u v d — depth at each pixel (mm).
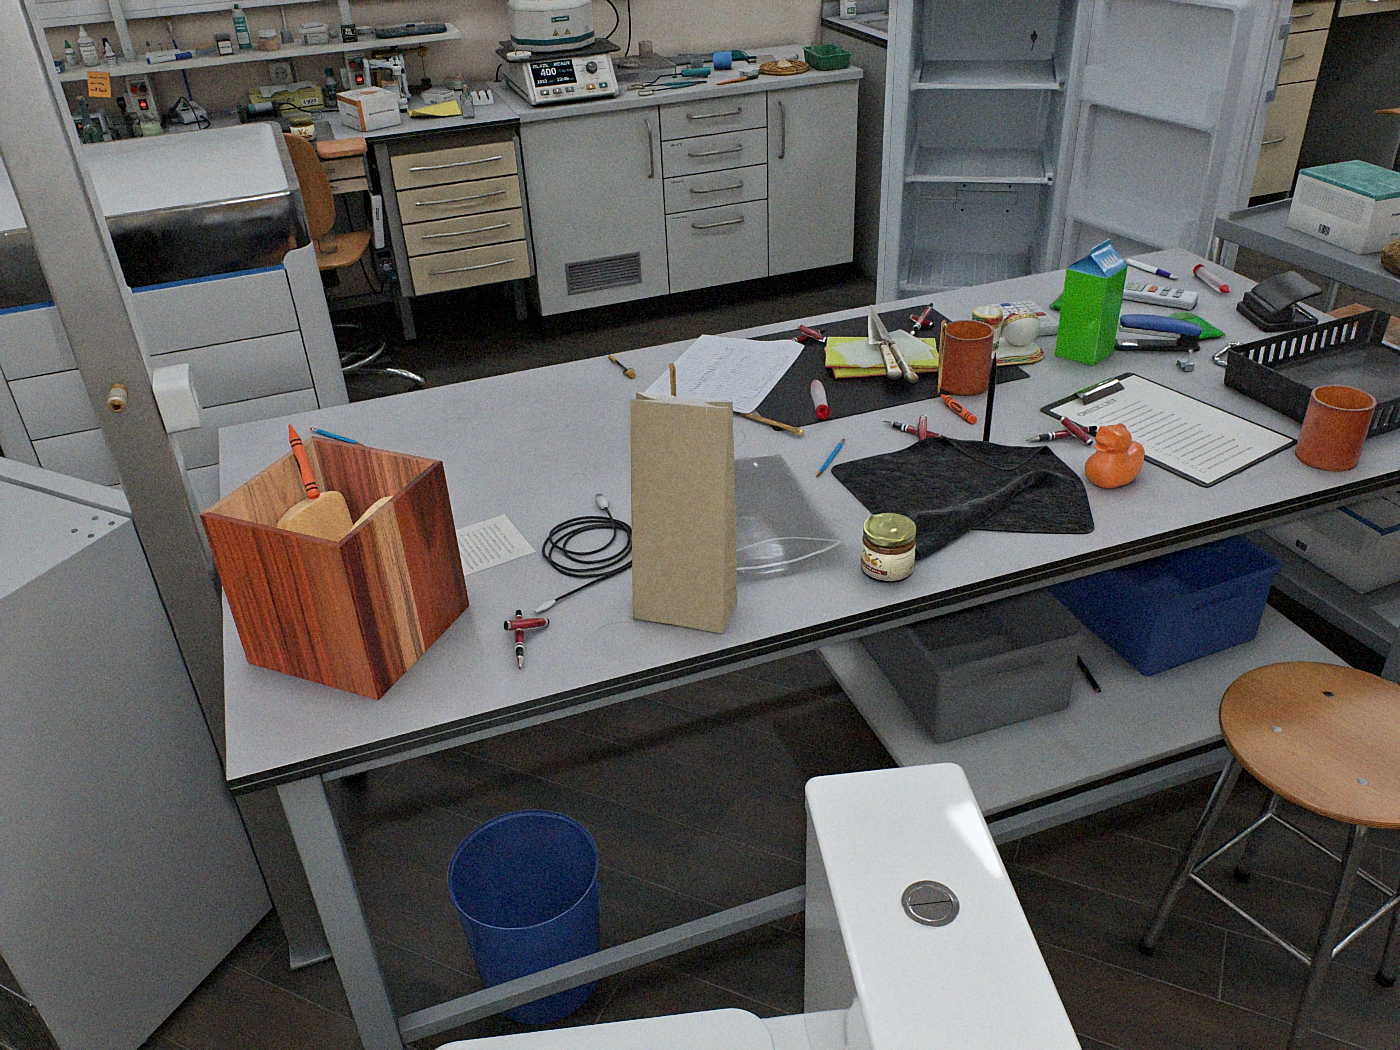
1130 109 2897
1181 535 1609
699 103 3954
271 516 1419
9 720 1534
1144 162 2950
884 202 3391
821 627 1461
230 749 1310
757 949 1992
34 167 1274
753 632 1446
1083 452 1785
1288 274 2168
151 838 1800
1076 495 1677
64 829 1650
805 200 4274
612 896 2101
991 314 2065
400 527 1346
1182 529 1603
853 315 2274
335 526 1435
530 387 2066
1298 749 1623
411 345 4243
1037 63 3433
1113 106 2896
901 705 2157
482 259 3894
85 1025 1760
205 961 1966
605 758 2399
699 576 1421
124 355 1406
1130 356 2062
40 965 1662
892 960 1031
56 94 1255
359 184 3639
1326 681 1737
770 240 4307
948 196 3789
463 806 2304
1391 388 1907
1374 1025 1823
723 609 1430
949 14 3495
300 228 2516
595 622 1478
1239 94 2673
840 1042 1150
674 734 2450
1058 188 3264
